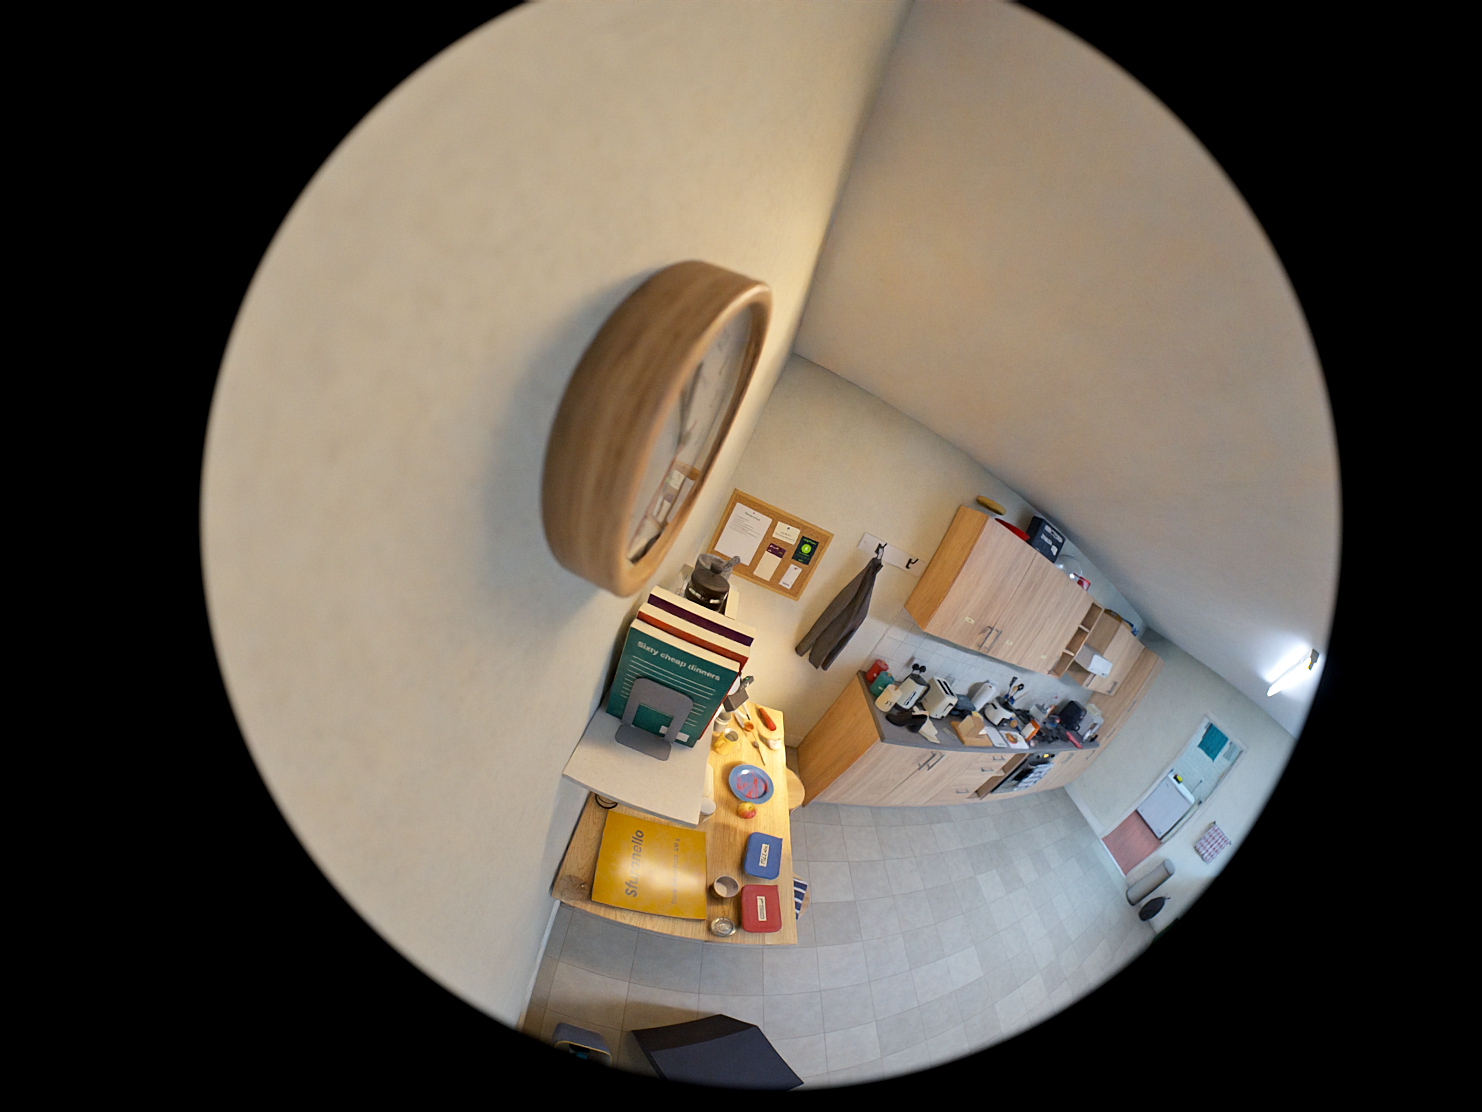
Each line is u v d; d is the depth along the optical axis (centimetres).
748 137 9.1
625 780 35.9
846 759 156.0
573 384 10.8
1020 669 208.5
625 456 11.5
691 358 11.6
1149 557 88.6
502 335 6.3
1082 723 201.3
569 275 7.4
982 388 85.5
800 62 5.0
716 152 8.5
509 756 14.5
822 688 202.2
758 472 168.2
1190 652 128.5
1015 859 116.6
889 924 75.5
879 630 192.1
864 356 115.7
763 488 170.2
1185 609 85.2
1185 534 49.5
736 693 120.7
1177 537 55.5
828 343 120.4
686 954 46.3
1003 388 76.8
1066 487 107.7
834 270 66.7
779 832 84.7
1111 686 194.6
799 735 213.8
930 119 15.4
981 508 174.9
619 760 38.8
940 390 107.3
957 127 14.7
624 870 48.4
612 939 41.7
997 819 167.8
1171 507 49.4
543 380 9.3
